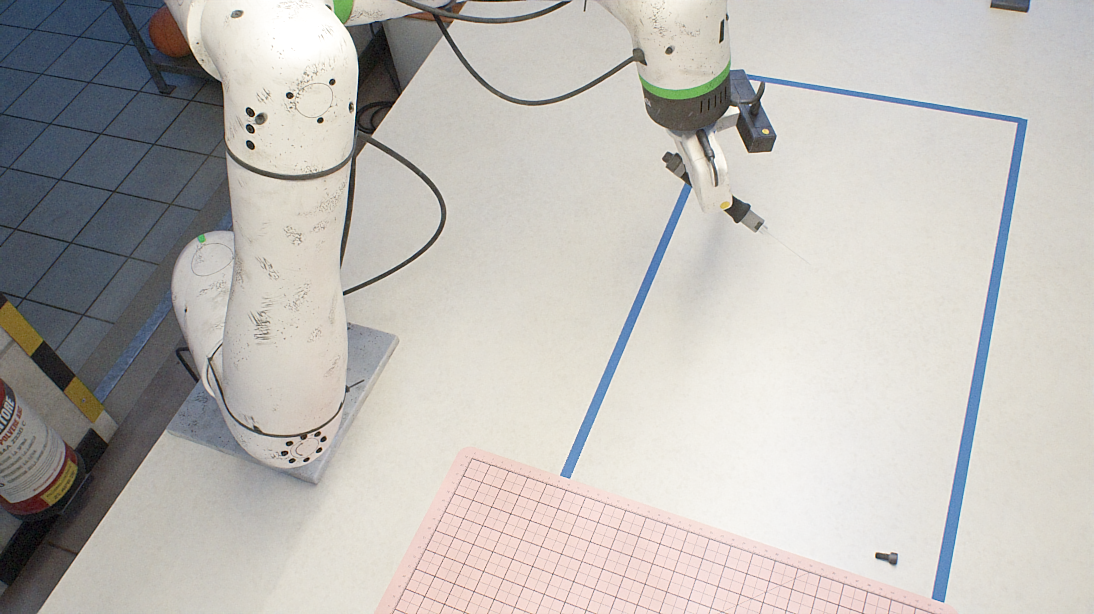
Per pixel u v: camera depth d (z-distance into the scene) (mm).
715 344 1248
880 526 1071
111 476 2100
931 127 1450
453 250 1400
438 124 1576
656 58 995
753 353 1233
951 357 1197
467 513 1133
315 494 1174
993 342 1203
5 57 3161
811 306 1268
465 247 1401
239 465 1212
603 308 1304
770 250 1335
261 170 752
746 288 1299
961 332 1218
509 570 1084
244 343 886
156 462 1228
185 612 1097
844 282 1287
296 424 949
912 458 1118
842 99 1509
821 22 1634
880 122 1468
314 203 786
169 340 2324
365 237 1435
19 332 1851
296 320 867
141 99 2934
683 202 1409
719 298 1293
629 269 1341
